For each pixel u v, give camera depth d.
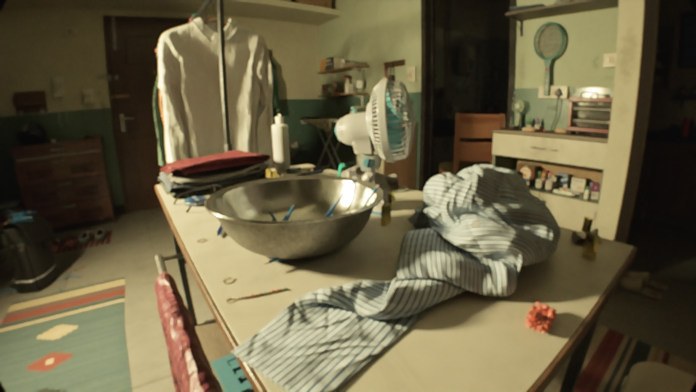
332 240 0.464
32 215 1.729
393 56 3.184
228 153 1.165
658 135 2.452
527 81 2.150
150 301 1.634
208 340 1.126
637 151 1.548
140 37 2.986
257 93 1.433
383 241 0.572
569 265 0.449
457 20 4.188
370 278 0.445
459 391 0.248
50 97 2.613
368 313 0.341
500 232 0.386
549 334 0.306
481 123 2.476
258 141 1.473
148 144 3.270
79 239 2.334
